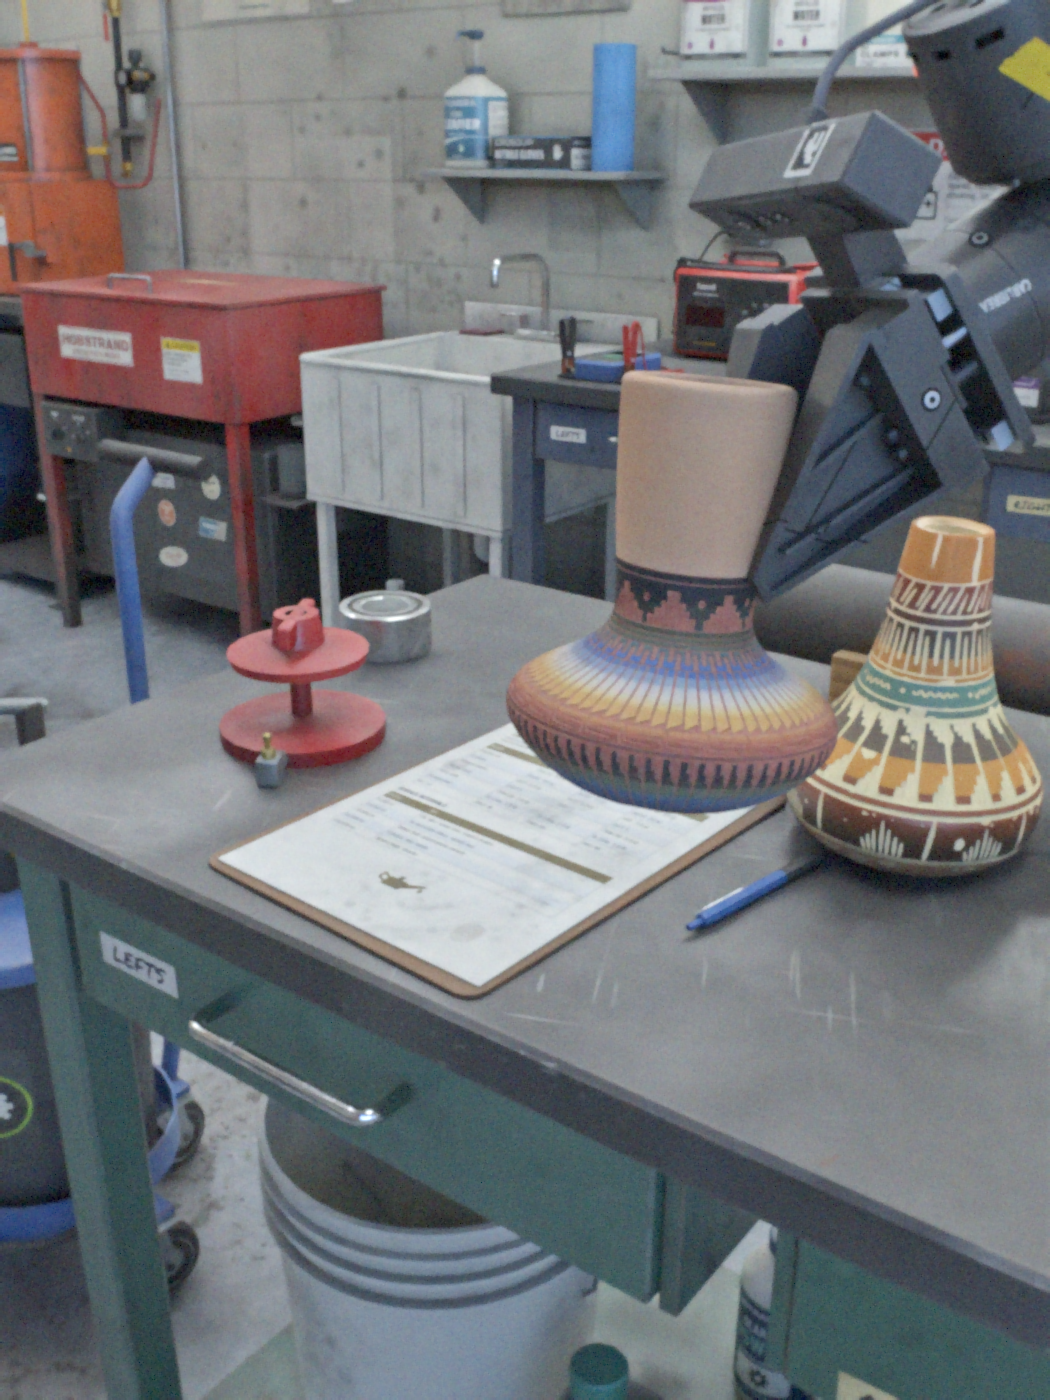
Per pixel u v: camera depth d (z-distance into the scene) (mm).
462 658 1202
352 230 3720
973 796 809
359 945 773
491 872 843
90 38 4115
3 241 3977
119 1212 1111
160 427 3712
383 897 815
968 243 497
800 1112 642
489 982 736
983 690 829
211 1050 916
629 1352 1371
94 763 999
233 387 3286
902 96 2746
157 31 3937
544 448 2661
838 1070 671
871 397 484
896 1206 584
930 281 466
